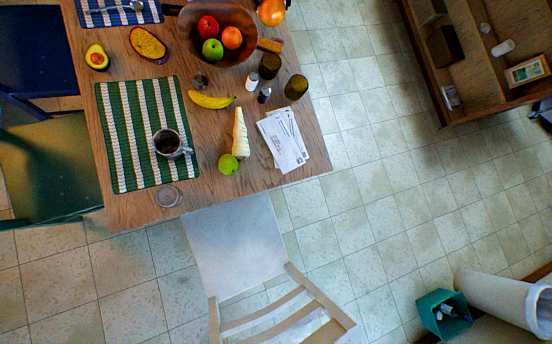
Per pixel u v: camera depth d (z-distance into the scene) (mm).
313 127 907
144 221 706
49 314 1193
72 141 952
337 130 1810
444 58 1923
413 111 2040
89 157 957
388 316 1649
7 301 1163
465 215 1982
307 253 1582
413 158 1950
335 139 1791
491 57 1655
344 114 1852
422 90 2109
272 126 854
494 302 1556
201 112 808
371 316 1618
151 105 768
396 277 1718
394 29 2153
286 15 1878
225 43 826
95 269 1271
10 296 1169
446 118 1967
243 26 852
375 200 1787
